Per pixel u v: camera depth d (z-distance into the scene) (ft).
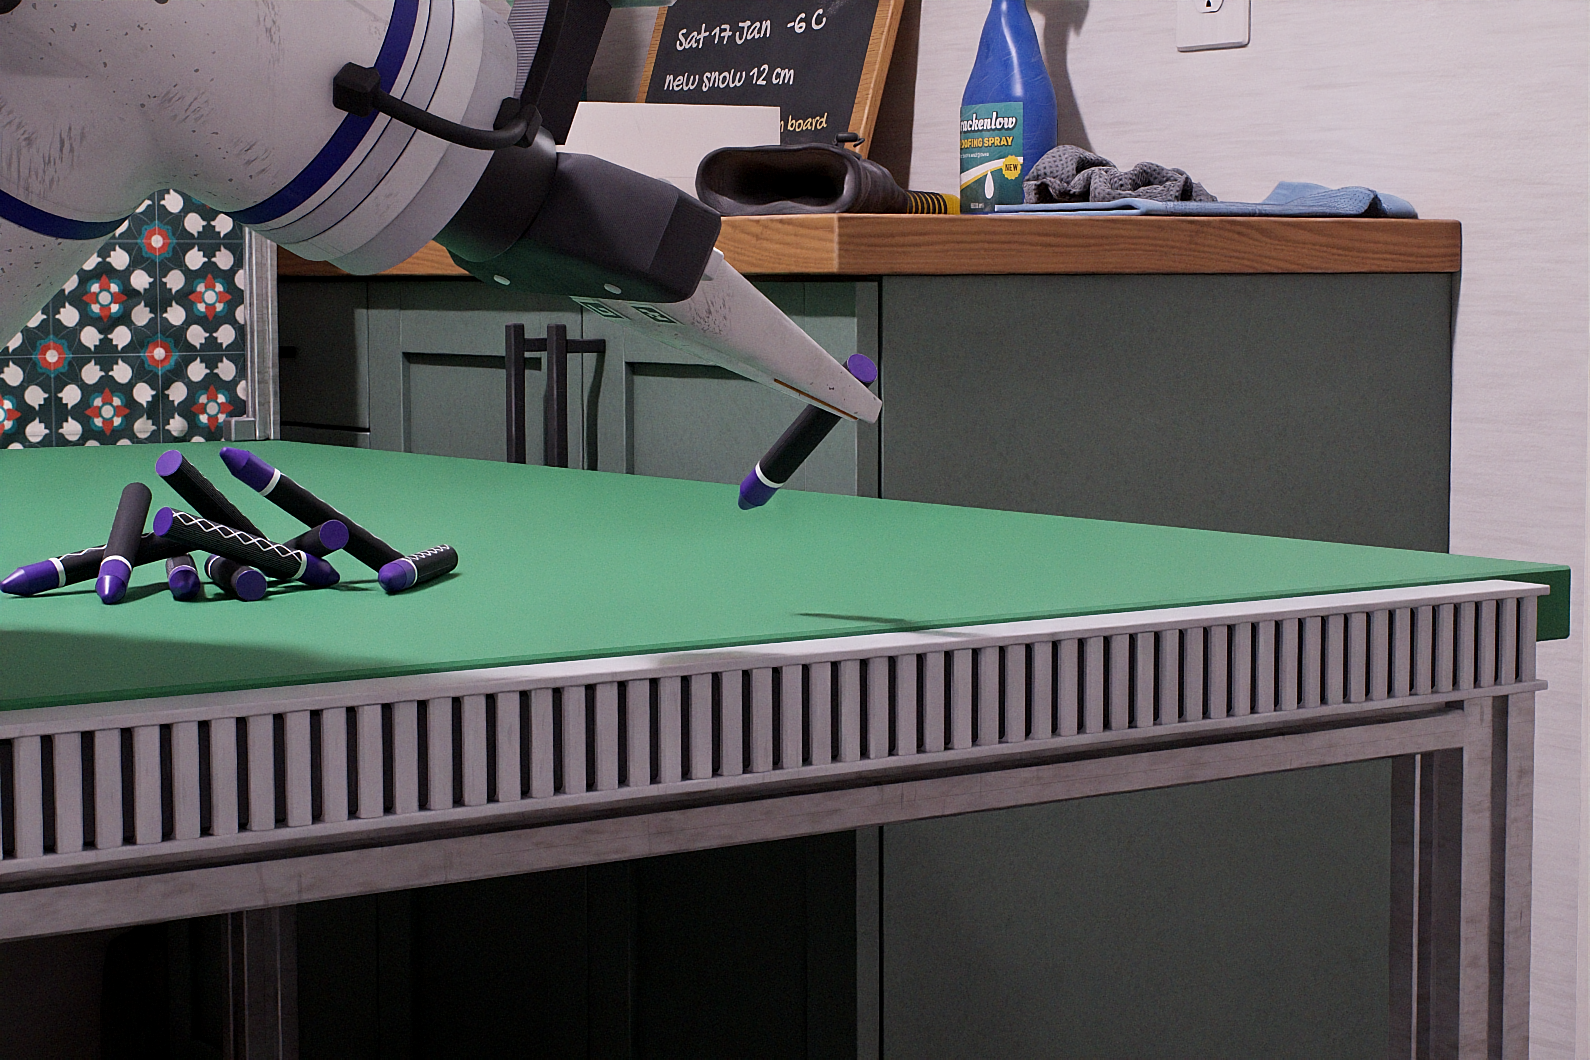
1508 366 7.135
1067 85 8.396
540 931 7.573
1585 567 6.909
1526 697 4.375
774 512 5.381
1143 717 3.779
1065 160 7.895
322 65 2.897
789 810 3.640
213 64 2.846
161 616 3.778
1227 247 6.813
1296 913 7.115
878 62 8.805
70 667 3.290
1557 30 6.962
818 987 6.531
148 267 7.616
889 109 9.076
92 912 3.141
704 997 6.960
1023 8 8.186
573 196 3.148
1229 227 6.812
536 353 7.387
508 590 4.073
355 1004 8.397
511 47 3.077
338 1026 8.554
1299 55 7.649
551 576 4.259
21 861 2.952
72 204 2.938
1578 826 7.034
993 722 3.641
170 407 7.676
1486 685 4.132
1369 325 7.116
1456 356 7.268
